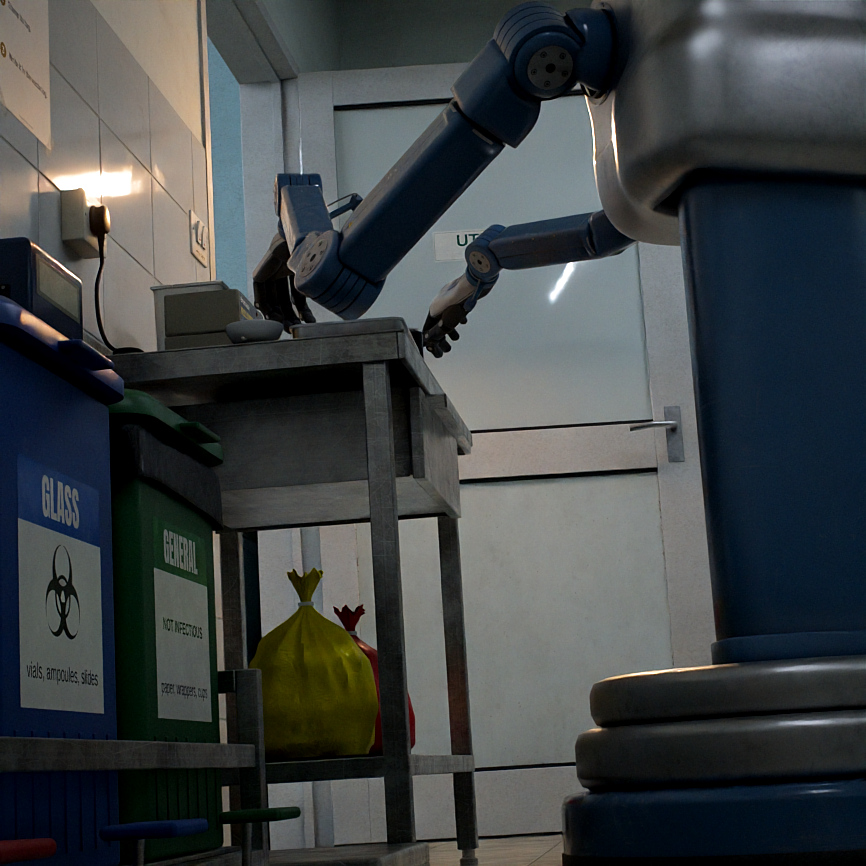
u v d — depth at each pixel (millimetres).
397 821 2459
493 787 4396
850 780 2054
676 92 2242
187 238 3480
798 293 2270
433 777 4405
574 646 4470
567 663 4463
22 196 2552
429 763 2669
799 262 2280
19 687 1342
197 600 1875
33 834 1344
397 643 2504
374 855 2058
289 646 2650
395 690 2492
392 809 2462
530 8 2521
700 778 2113
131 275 3071
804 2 2303
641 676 2221
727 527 2213
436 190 2601
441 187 2598
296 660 2632
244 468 2763
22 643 1355
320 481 2743
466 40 5572
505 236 3281
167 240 3328
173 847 1712
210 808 1858
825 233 2299
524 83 2504
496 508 4543
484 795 4393
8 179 2501
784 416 2231
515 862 3222
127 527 1682
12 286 2279
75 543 1498
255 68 4732
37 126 2642
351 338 2583
